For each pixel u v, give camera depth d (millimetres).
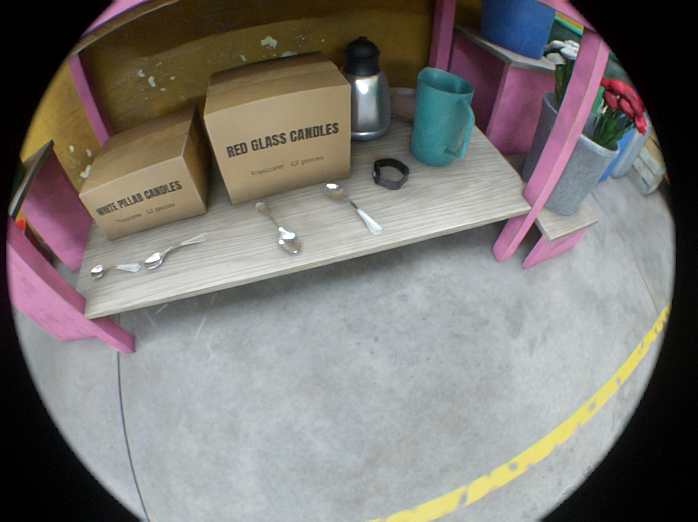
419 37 745
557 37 580
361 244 529
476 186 613
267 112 447
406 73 850
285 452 511
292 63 516
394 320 679
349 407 570
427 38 751
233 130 453
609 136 425
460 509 413
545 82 611
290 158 537
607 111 381
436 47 724
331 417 558
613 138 429
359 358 631
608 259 754
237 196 568
